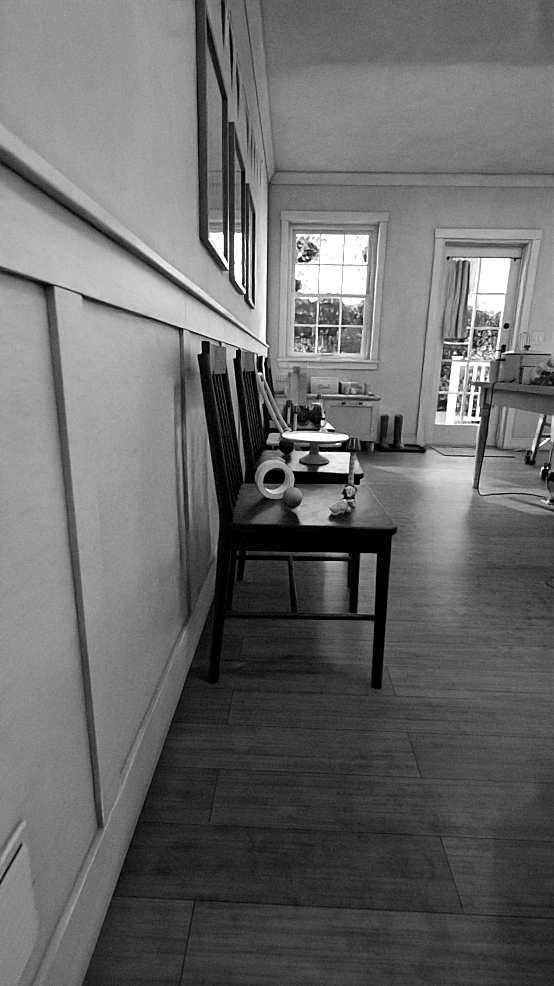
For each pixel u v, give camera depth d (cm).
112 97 70.0
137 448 84.8
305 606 165.8
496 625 156.1
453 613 163.2
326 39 261.1
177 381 113.0
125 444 78.5
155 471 96.6
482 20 244.4
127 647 82.4
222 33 165.6
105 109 67.6
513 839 85.1
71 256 55.2
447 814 89.6
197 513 142.5
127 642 82.3
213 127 147.5
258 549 115.6
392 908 73.8
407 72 288.7
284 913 72.8
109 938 69.2
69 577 59.6
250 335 283.6
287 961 67.0
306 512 122.7
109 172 69.7
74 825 63.1
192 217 126.1
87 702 65.4
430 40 260.1
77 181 59.6
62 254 53.1
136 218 82.0
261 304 402.6
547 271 460.5
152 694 99.0
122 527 78.2
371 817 88.6
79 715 63.7
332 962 67.0
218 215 161.7
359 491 144.5
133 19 77.8
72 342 56.3
